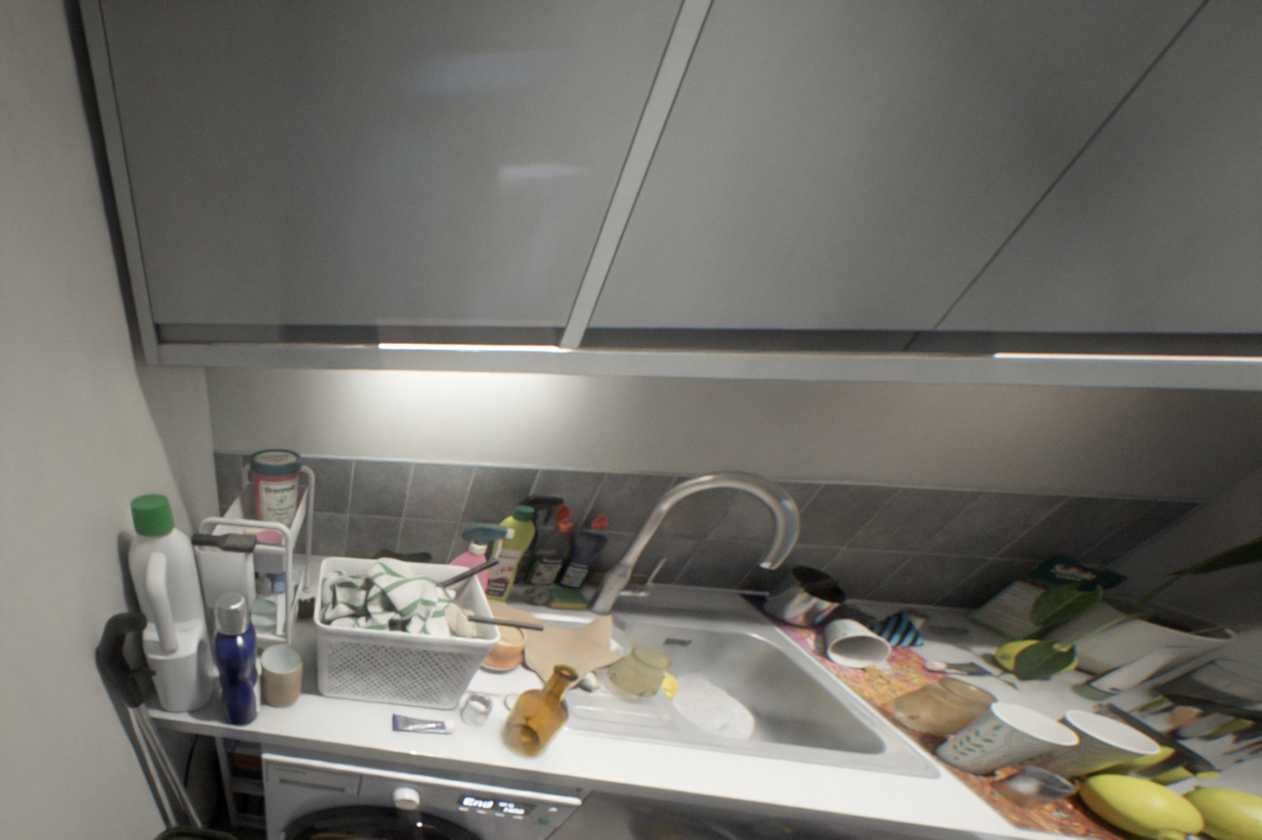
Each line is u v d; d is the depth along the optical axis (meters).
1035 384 0.517
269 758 0.812
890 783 0.687
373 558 1.060
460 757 0.728
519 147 0.464
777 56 0.402
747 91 0.417
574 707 0.818
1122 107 0.389
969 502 0.901
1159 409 0.768
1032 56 0.381
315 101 0.467
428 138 0.470
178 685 0.754
